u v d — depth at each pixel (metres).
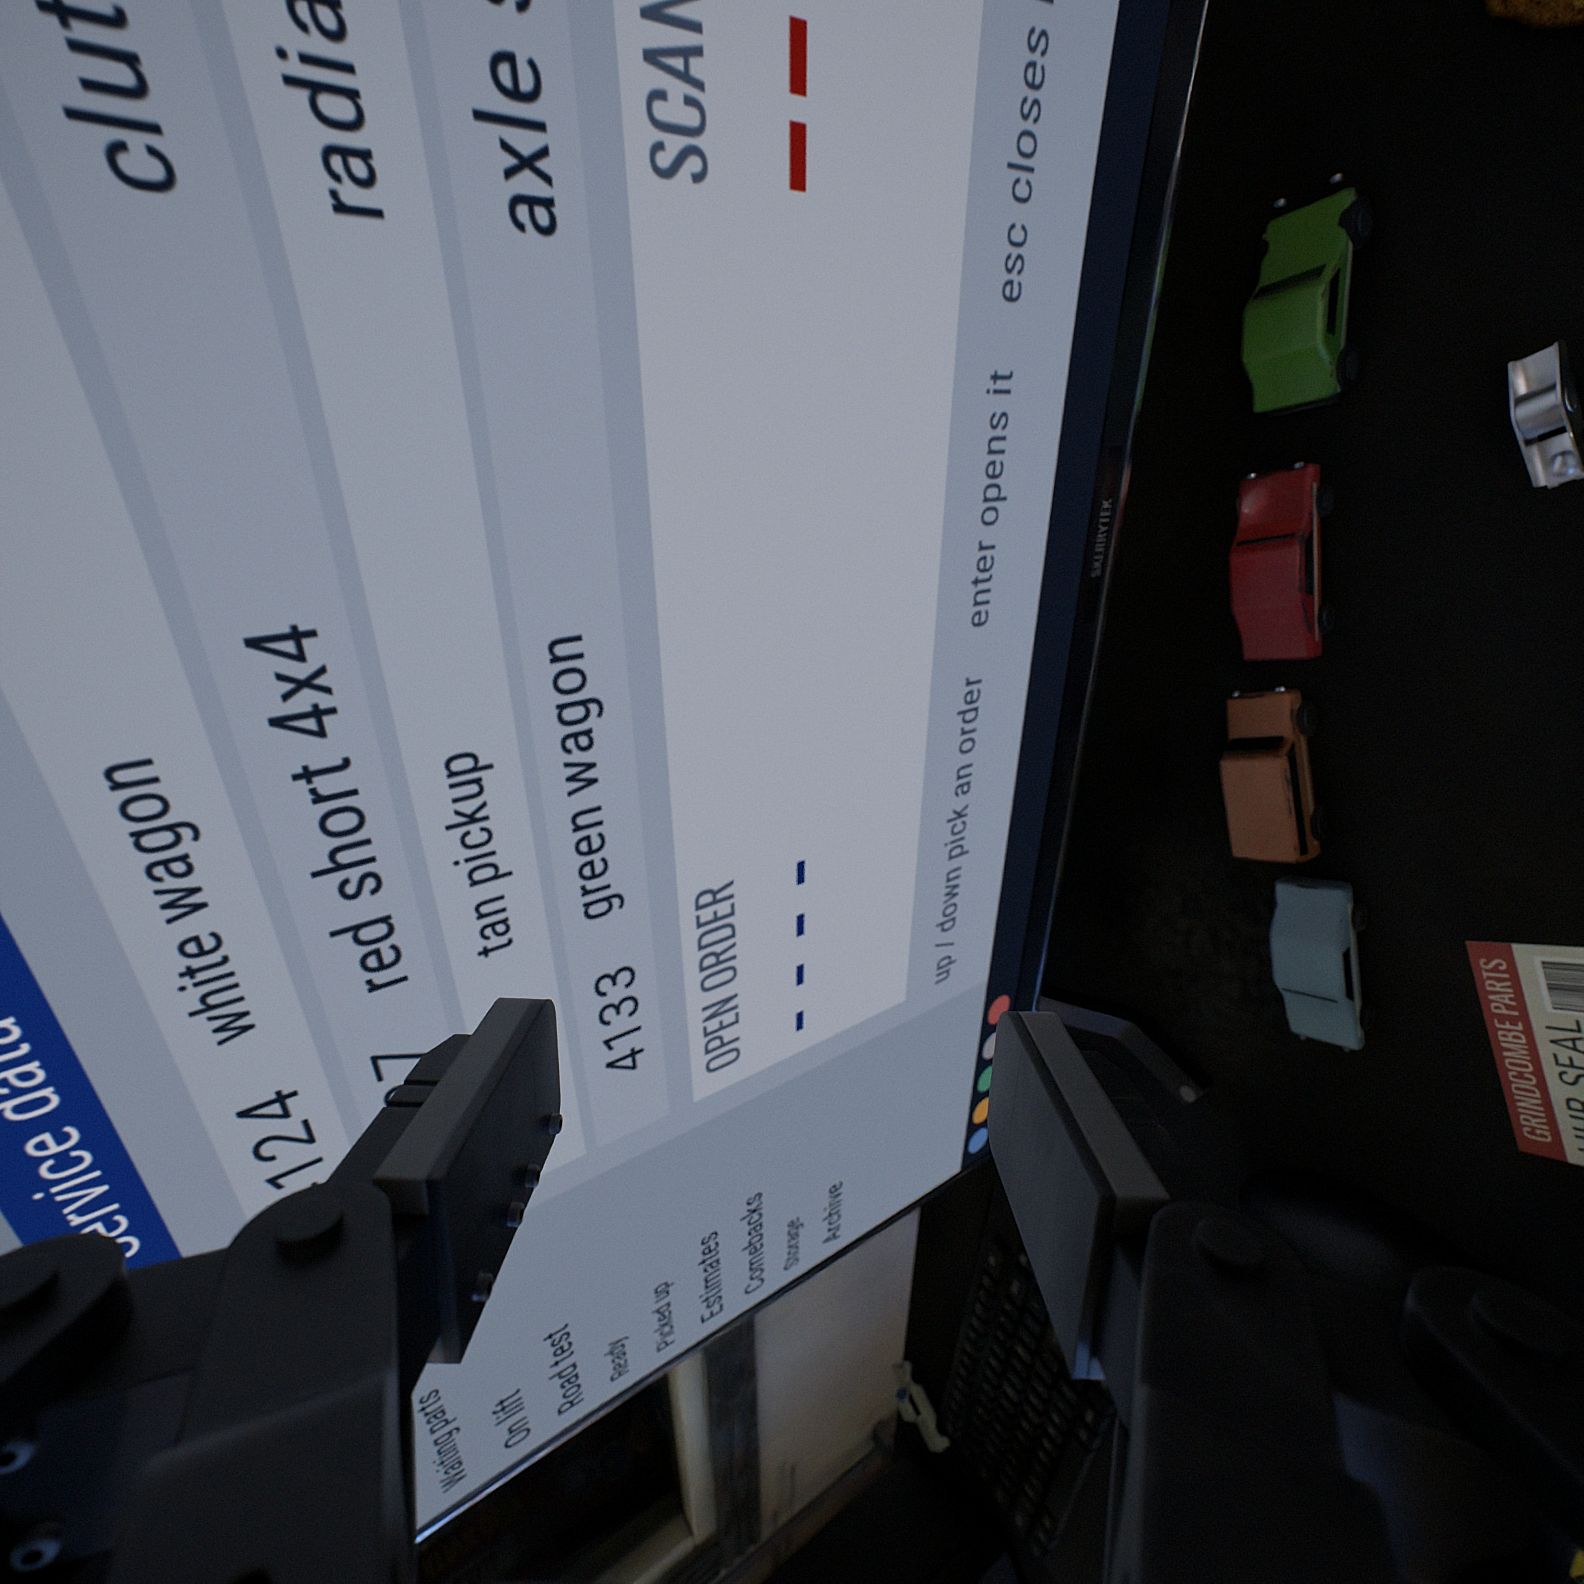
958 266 0.242
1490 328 0.262
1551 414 0.245
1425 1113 0.335
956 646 0.301
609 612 0.221
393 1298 0.062
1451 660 0.290
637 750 0.242
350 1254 0.064
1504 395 0.263
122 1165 0.202
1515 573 0.270
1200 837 0.392
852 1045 0.357
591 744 0.232
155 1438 0.060
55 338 0.145
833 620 0.265
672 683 0.240
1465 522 0.278
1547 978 0.289
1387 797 0.318
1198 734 0.380
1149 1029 0.432
